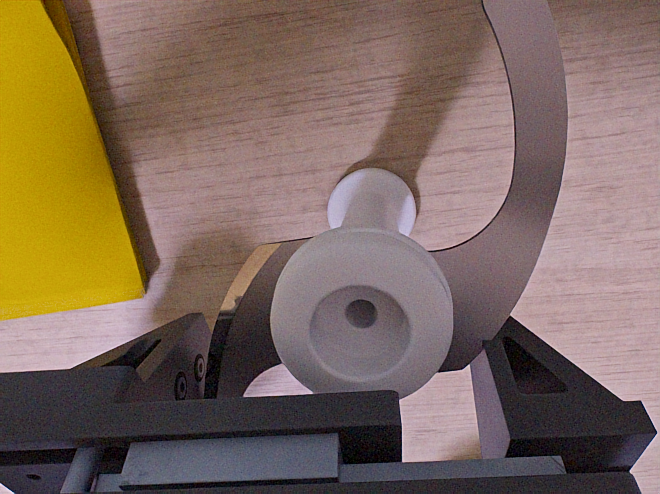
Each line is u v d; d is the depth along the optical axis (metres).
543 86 0.105
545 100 0.107
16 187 0.254
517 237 0.123
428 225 0.251
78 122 0.241
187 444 0.093
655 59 0.220
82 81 0.234
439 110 0.235
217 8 0.231
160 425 0.093
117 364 0.123
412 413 0.284
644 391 0.267
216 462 0.089
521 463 0.090
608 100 0.226
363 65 0.232
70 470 0.093
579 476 0.079
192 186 0.257
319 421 0.091
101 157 0.245
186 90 0.243
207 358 0.143
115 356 0.124
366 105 0.237
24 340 0.294
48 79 0.234
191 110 0.245
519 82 0.106
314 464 0.087
